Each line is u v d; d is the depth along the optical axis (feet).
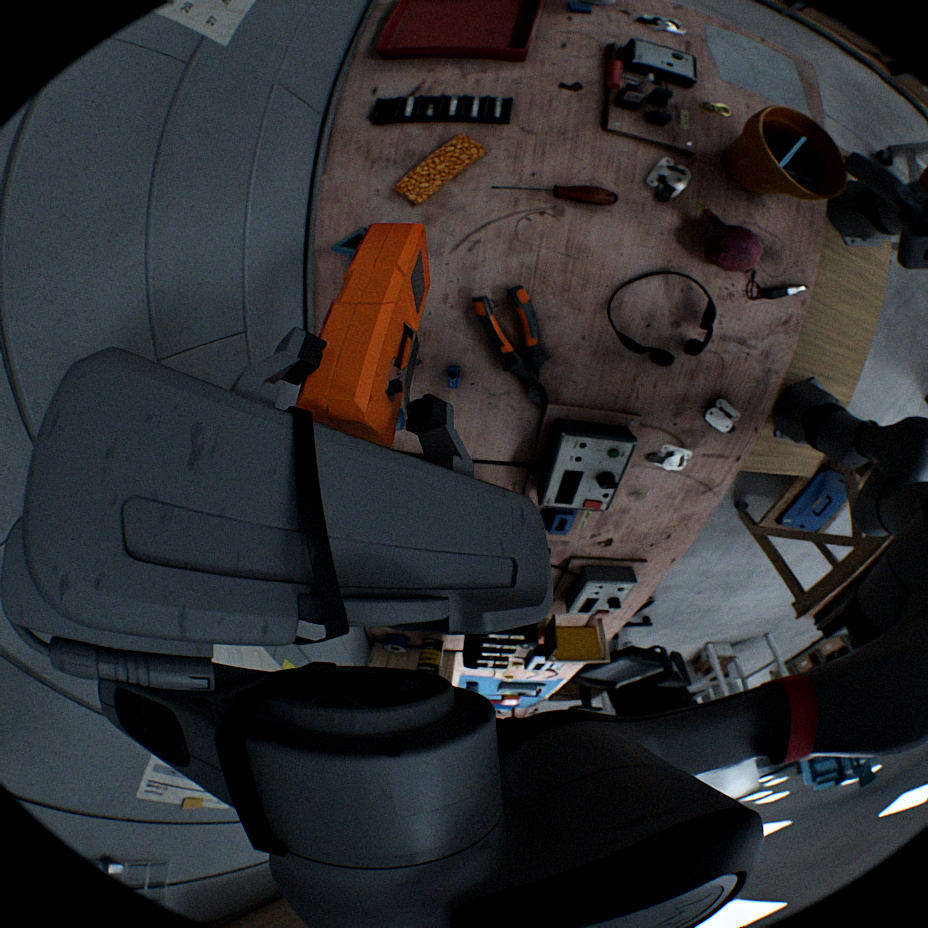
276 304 1.169
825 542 3.027
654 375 1.513
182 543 0.195
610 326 1.398
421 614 0.285
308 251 1.198
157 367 0.205
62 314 0.333
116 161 0.237
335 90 0.703
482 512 0.481
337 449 0.332
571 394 1.597
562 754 0.360
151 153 0.309
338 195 1.081
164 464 0.196
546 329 1.427
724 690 6.809
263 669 1.237
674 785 0.216
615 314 1.364
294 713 0.198
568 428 1.519
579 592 2.197
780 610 7.591
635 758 0.312
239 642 0.195
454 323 1.430
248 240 0.859
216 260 0.758
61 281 0.295
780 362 1.396
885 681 0.259
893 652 0.292
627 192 1.037
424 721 0.232
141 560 0.165
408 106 0.794
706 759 0.398
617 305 1.340
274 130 0.640
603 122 0.838
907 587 0.495
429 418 0.518
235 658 1.040
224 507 0.226
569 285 1.307
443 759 0.186
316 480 0.286
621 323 1.385
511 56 0.607
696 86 0.590
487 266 1.279
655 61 0.498
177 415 0.212
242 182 0.679
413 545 0.367
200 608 0.180
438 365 1.546
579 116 0.831
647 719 0.519
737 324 1.321
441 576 0.391
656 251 1.180
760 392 1.505
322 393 0.407
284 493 0.273
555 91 0.754
